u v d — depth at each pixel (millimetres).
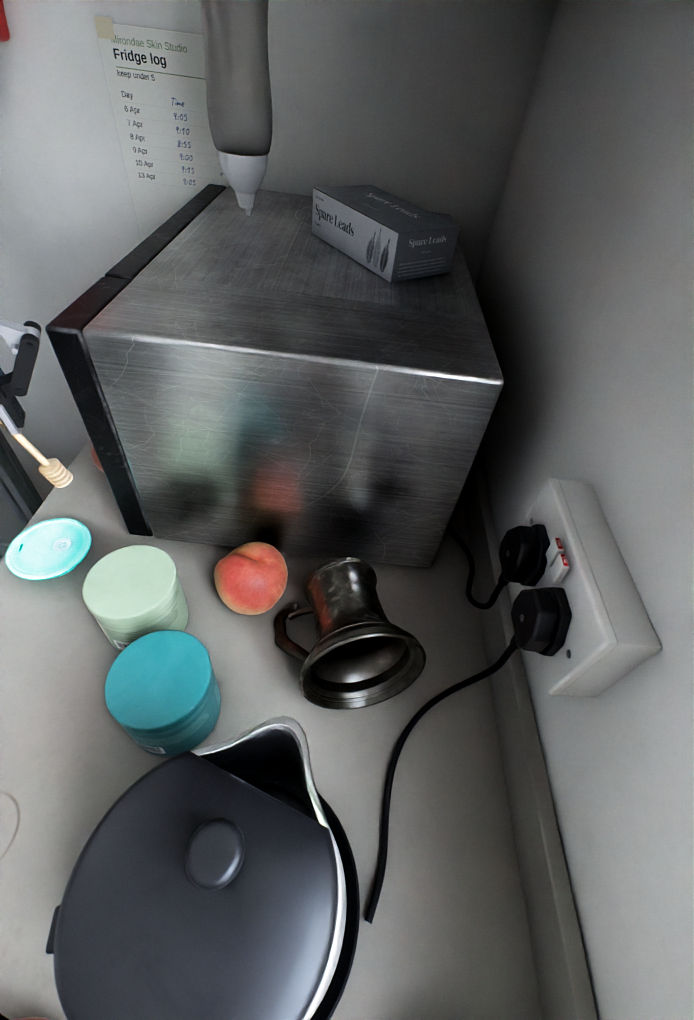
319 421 418
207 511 520
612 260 377
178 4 591
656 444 299
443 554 612
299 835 209
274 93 650
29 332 345
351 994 326
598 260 399
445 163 697
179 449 453
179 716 363
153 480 488
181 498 506
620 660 287
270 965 179
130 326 376
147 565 456
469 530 635
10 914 336
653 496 296
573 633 307
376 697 464
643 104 359
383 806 402
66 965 175
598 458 365
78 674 458
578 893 329
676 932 241
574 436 407
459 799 416
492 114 653
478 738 455
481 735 457
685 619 259
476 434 418
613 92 408
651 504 297
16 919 334
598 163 420
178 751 409
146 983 172
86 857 198
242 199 584
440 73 625
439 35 599
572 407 416
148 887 190
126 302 404
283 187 732
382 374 379
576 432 404
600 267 395
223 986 173
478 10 581
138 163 717
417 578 581
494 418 634
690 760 245
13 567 509
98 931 181
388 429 420
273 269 489
